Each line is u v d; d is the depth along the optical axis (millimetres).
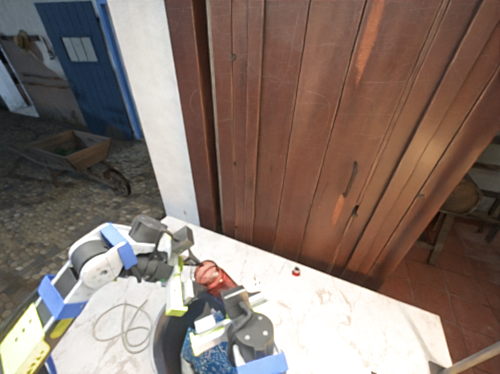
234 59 699
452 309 1535
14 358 307
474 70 527
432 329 790
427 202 745
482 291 1641
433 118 597
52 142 2660
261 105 760
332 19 568
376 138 691
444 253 1928
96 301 884
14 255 1945
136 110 4015
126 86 3649
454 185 686
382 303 868
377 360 716
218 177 1194
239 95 765
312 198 905
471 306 1551
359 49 583
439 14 498
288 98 716
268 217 1057
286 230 1064
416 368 698
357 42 576
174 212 1592
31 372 313
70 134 2825
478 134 594
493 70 516
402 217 816
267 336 314
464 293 1629
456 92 551
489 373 1245
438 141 635
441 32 513
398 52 559
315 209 932
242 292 372
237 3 617
